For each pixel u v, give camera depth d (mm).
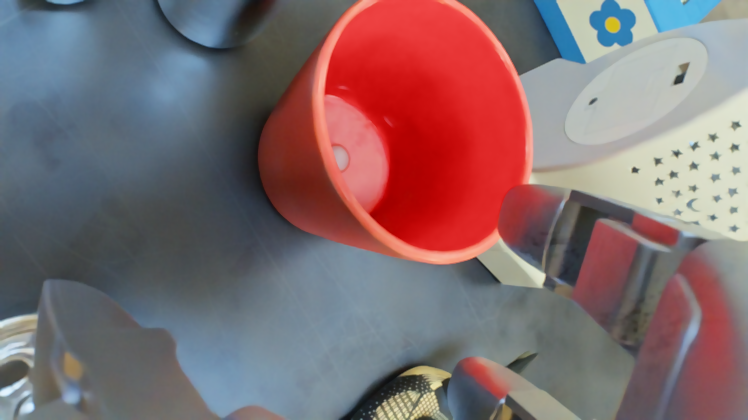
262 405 259
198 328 248
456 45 241
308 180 202
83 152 230
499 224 162
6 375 121
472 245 214
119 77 241
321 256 285
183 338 244
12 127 216
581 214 134
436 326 318
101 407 54
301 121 195
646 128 226
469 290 334
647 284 97
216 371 250
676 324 62
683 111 216
